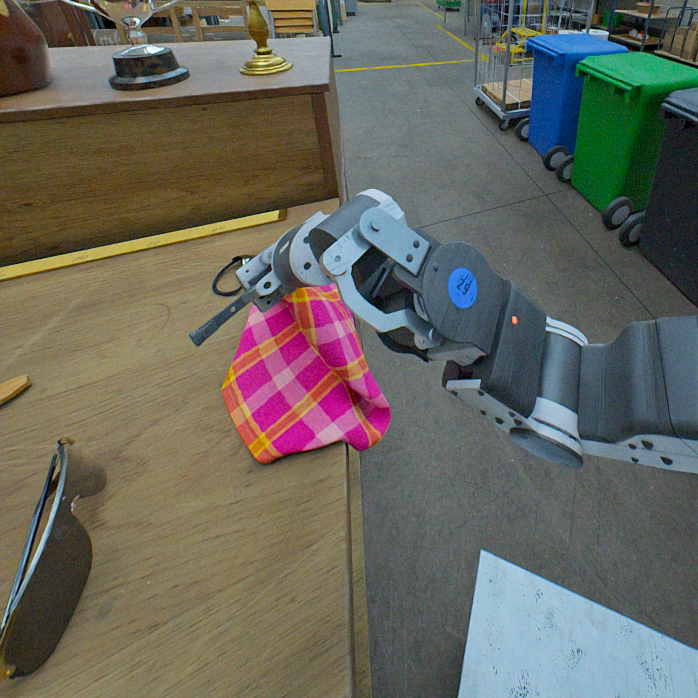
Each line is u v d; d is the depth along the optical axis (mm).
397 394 1098
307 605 272
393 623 721
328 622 265
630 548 827
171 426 370
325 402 390
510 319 260
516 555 810
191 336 250
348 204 257
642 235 1646
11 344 438
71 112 518
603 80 1655
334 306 443
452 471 938
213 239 609
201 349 442
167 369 419
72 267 545
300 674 246
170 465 342
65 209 564
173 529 305
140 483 330
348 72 4058
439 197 2009
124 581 279
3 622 244
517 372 242
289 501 323
